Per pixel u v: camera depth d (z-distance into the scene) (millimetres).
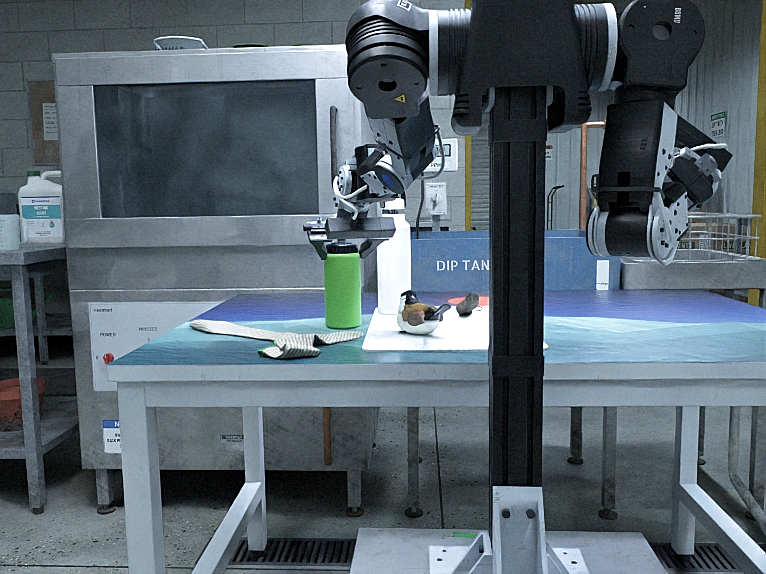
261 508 1959
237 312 1611
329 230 1220
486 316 1473
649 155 768
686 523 1902
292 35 4856
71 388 3808
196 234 2093
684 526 1903
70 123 2075
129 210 2587
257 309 1651
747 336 1238
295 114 2753
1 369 4284
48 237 2542
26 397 2227
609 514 2191
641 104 784
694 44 770
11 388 2569
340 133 2031
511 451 860
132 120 2622
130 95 2606
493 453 862
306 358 1125
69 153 2086
